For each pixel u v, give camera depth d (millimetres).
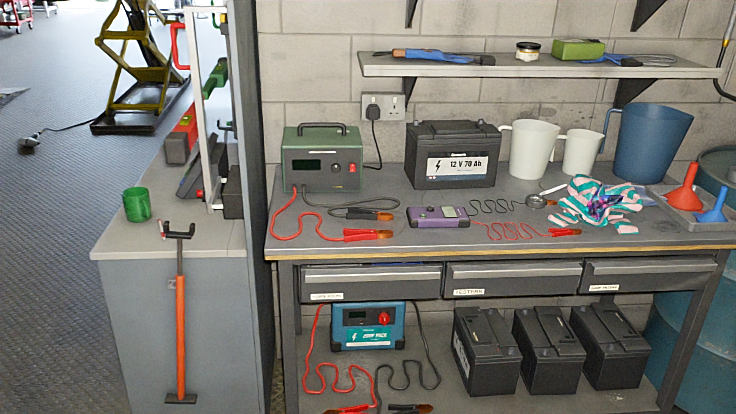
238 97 1452
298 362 2128
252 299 1741
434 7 1800
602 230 1624
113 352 2406
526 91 1957
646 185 1836
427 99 1937
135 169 4150
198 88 1536
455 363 2148
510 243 1542
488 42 1867
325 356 2162
